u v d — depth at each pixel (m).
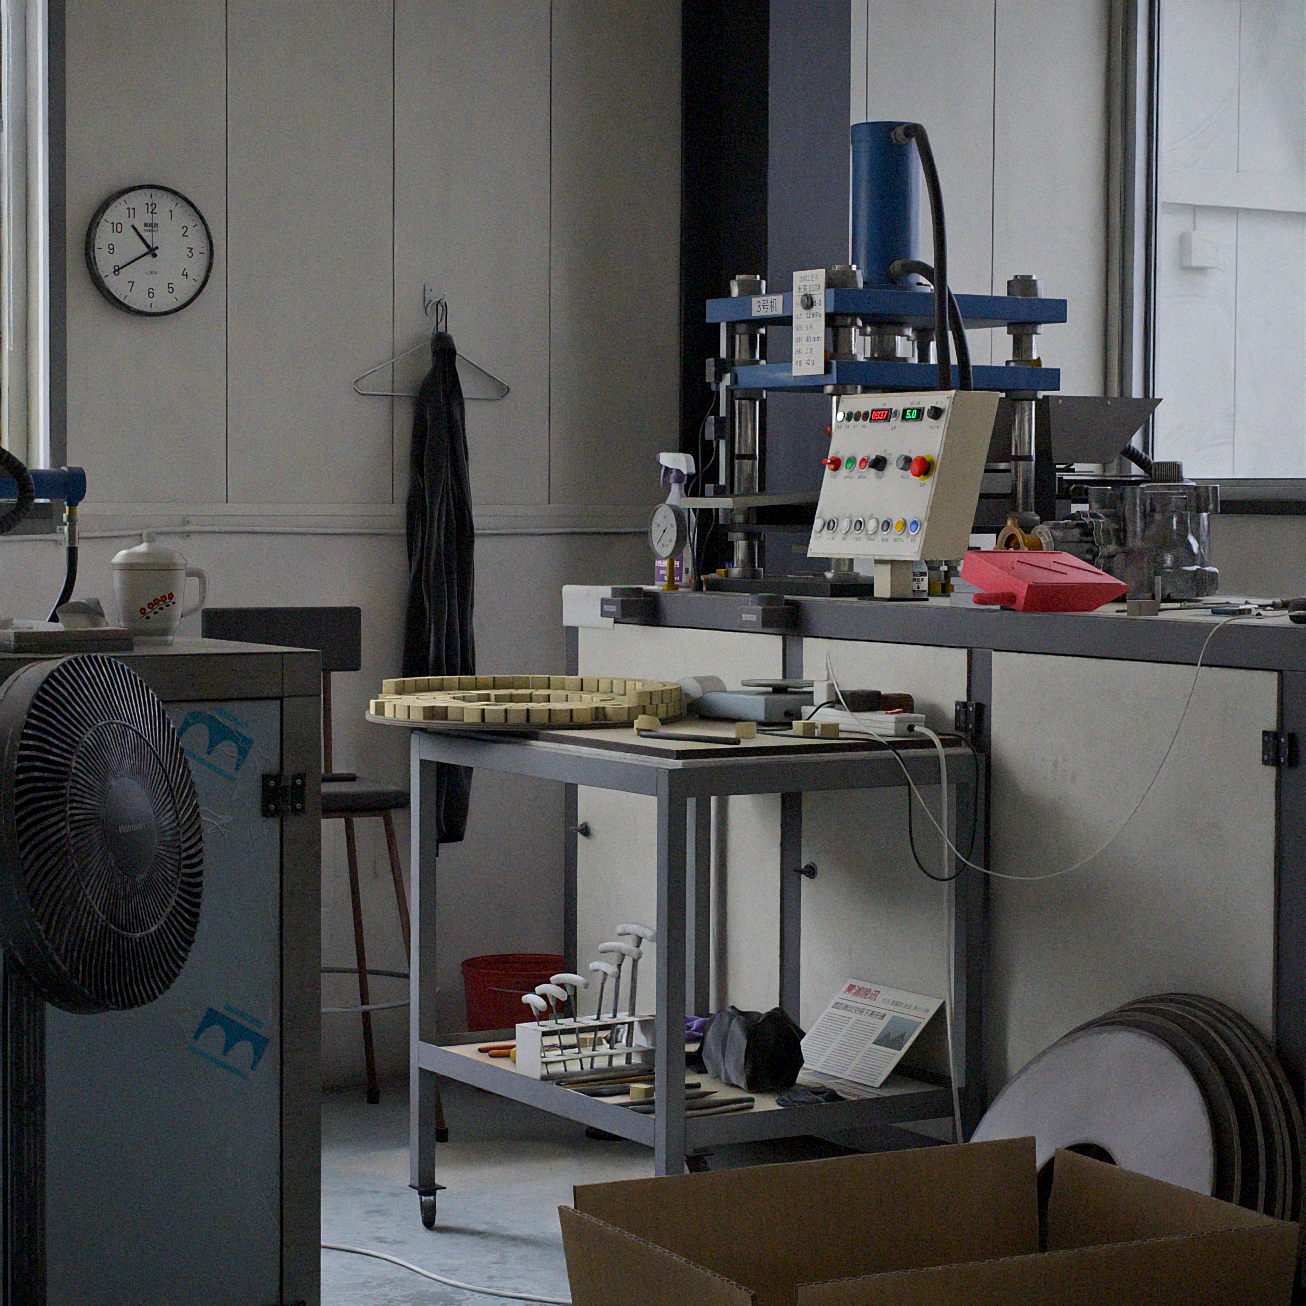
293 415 6.609
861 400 5.561
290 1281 3.636
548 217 6.914
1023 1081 4.706
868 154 5.869
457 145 6.786
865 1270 1.524
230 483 6.540
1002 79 7.562
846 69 6.882
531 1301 4.951
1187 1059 4.472
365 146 6.670
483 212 6.827
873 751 4.951
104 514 6.393
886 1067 5.126
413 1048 5.445
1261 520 7.305
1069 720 4.875
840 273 5.656
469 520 6.720
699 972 5.729
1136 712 4.738
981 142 7.537
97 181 6.355
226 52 6.495
